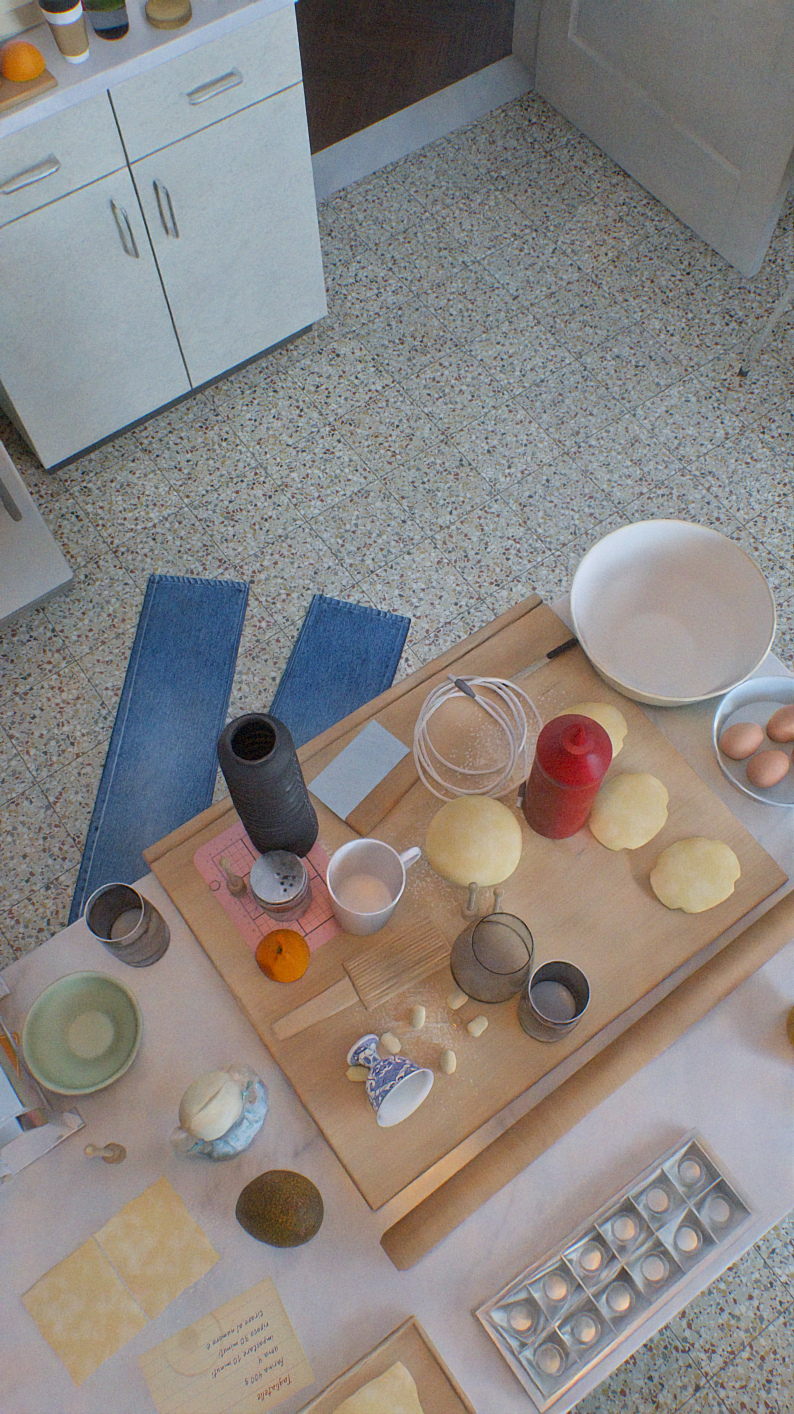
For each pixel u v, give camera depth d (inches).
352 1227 45.03
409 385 104.79
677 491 99.80
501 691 53.56
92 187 77.76
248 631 93.95
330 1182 45.72
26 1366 43.03
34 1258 44.58
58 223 78.26
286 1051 47.11
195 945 49.76
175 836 51.04
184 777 88.24
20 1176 45.83
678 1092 47.16
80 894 84.31
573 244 112.20
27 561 86.40
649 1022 46.87
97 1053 47.28
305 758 52.71
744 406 103.74
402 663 92.69
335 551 97.22
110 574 96.27
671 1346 72.17
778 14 90.50
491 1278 44.26
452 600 95.18
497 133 118.83
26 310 82.15
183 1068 47.58
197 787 87.90
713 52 97.94
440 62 123.50
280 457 101.37
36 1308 43.78
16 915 83.94
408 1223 43.72
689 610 55.86
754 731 52.22
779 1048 47.89
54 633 93.89
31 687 91.81
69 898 84.47
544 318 108.18
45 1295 43.96
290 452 101.60
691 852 50.24
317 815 51.45
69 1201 45.44
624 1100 47.03
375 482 100.23
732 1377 71.45
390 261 111.26
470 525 98.32
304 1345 43.31
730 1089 47.20
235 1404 42.46
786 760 51.87
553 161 117.08
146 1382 42.80
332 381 104.99
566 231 112.94
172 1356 43.12
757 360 106.00
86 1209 45.31
